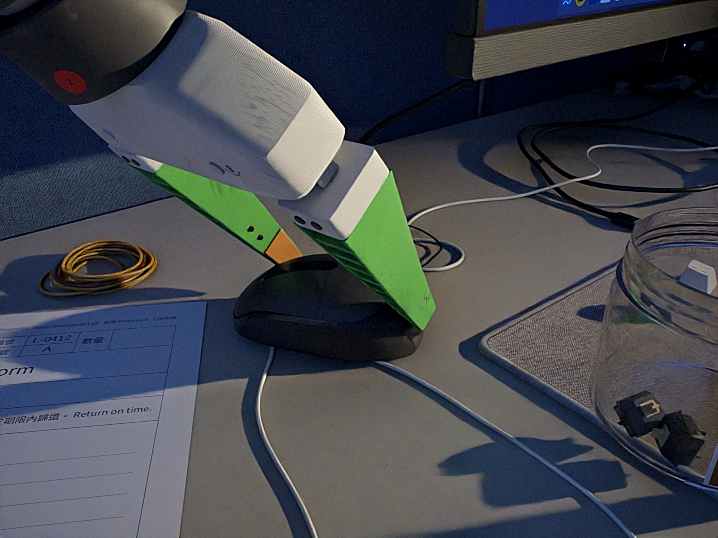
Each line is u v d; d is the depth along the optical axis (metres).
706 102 0.753
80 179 0.481
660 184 0.530
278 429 0.280
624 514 0.242
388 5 0.597
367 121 0.634
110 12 0.184
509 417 0.287
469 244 0.434
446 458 0.266
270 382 0.307
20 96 0.435
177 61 0.195
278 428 0.280
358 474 0.258
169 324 0.348
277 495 0.249
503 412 0.290
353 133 0.629
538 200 0.499
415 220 0.466
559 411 0.291
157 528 0.234
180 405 0.292
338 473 0.258
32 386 0.302
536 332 0.340
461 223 0.462
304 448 0.270
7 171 0.448
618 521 0.237
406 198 0.501
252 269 0.402
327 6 0.557
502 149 0.603
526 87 0.769
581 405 0.289
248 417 0.286
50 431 0.277
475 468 0.261
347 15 0.574
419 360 0.323
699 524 0.238
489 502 0.246
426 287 0.298
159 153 0.243
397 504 0.245
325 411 0.290
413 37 0.631
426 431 0.279
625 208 0.487
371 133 0.588
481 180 0.535
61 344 0.331
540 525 0.237
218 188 0.318
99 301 0.369
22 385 0.303
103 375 0.310
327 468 0.261
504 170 0.555
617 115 0.704
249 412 0.289
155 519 0.238
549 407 0.293
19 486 0.251
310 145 0.205
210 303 0.368
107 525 0.235
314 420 0.285
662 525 0.238
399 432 0.279
